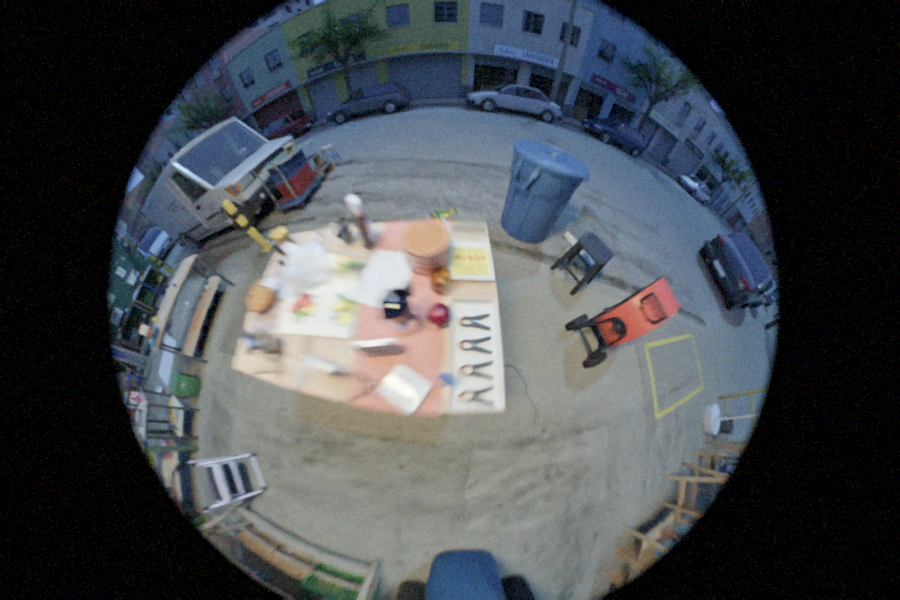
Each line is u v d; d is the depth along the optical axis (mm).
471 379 523
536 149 1118
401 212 1973
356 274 698
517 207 1463
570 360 1220
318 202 2225
